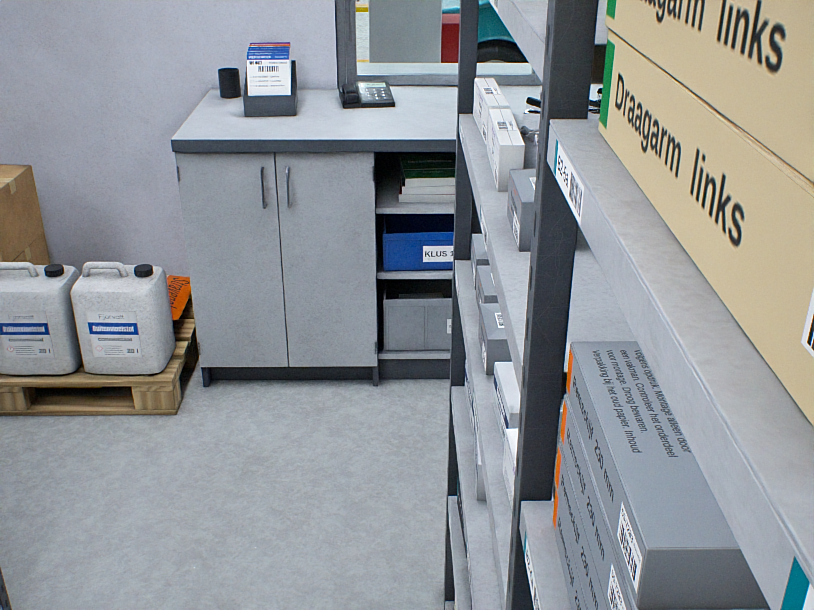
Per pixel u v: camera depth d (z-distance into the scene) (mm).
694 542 522
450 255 3188
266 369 3399
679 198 466
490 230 1154
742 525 307
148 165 3661
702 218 431
